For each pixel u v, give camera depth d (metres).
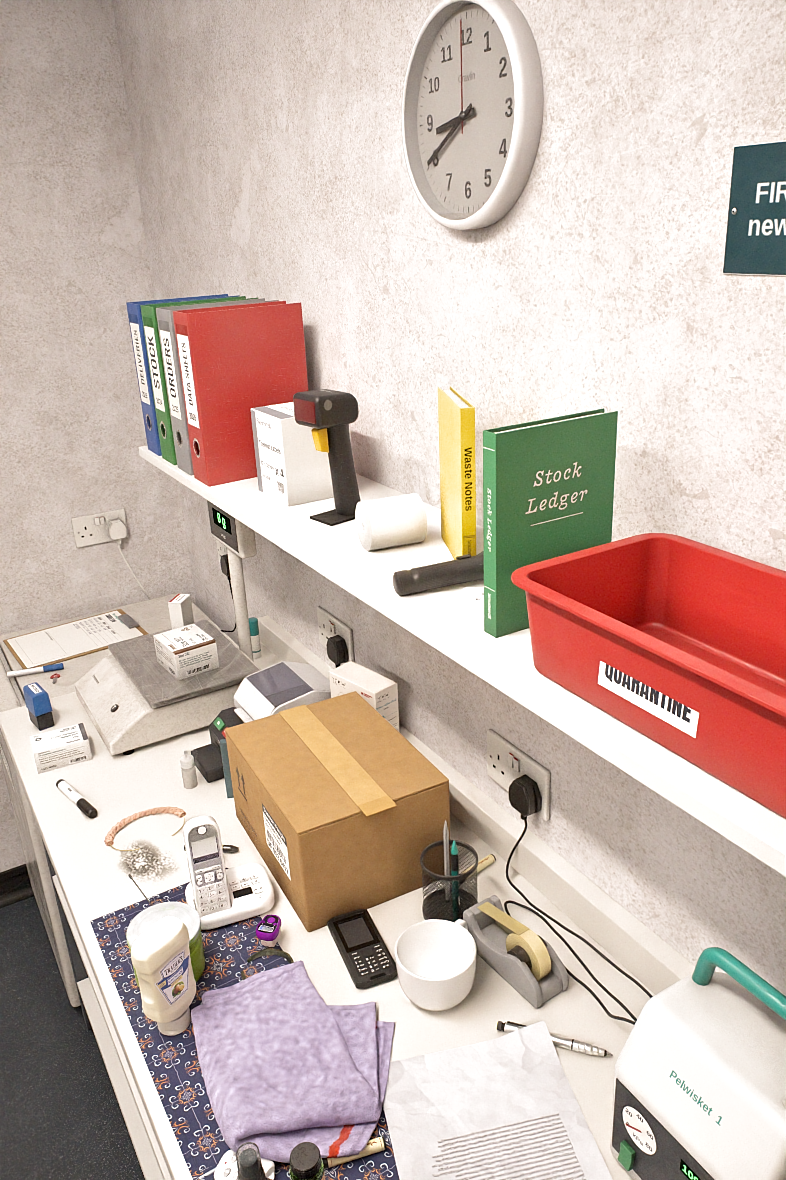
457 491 1.116
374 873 1.312
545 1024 1.107
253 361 1.552
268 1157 0.957
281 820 1.285
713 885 1.065
